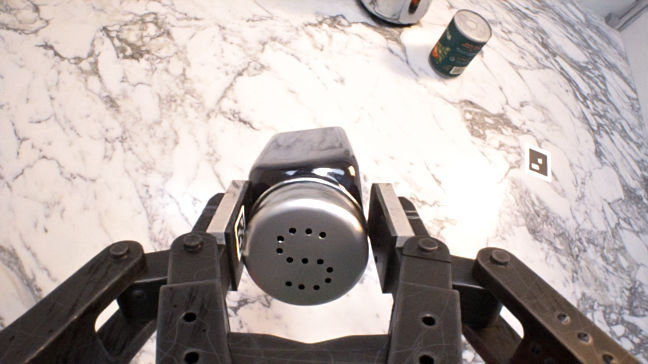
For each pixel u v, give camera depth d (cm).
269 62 50.4
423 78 54.5
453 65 52.3
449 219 46.4
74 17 47.8
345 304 40.1
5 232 34.6
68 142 40.6
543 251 47.3
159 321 5.3
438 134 51.1
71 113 42.0
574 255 48.1
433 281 7.3
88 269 6.9
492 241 46.4
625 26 74.6
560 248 48.1
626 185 56.1
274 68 50.2
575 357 5.1
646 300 47.7
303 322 38.5
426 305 6.0
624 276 48.6
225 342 5.1
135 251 7.7
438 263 7.9
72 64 44.7
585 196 52.7
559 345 5.5
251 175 12.9
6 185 36.6
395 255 9.3
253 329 37.2
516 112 56.0
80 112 42.4
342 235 10.0
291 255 10.1
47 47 44.9
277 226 9.8
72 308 5.7
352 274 10.4
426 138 50.4
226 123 45.7
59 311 5.6
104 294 6.4
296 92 49.3
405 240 9.3
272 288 10.5
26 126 39.9
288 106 48.3
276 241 10.0
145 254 8.4
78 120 41.9
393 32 57.2
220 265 8.6
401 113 51.2
